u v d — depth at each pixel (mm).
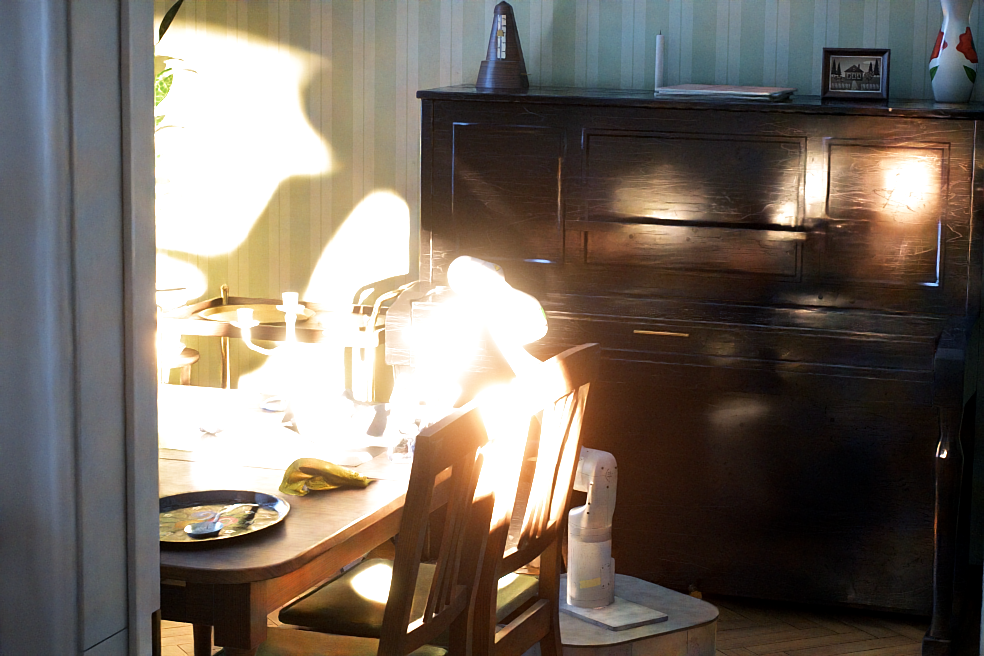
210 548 3572
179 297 6495
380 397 6556
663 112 5767
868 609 5803
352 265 6524
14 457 2115
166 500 3832
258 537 3642
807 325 5517
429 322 5800
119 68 2126
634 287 5861
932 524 5499
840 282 5674
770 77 6044
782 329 5498
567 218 5893
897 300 5641
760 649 5598
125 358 2171
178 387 4867
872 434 5712
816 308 5672
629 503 5952
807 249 5697
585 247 5884
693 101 5719
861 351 5443
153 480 2245
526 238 5938
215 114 6597
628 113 5798
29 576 2132
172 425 4478
